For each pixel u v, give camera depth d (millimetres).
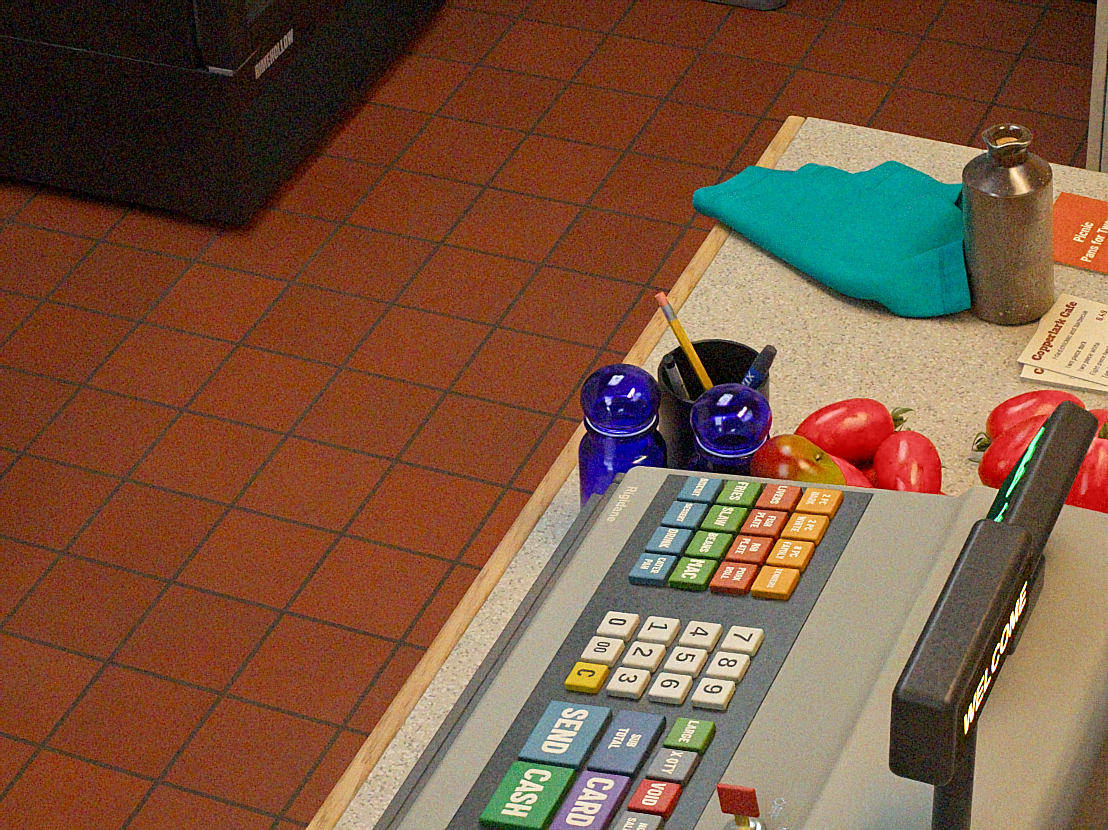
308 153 4146
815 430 2035
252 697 3290
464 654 1988
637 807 1642
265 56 3954
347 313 3881
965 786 1543
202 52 3857
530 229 4021
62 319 3901
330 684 3302
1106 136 3713
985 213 2208
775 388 2212
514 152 4182
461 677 1970
